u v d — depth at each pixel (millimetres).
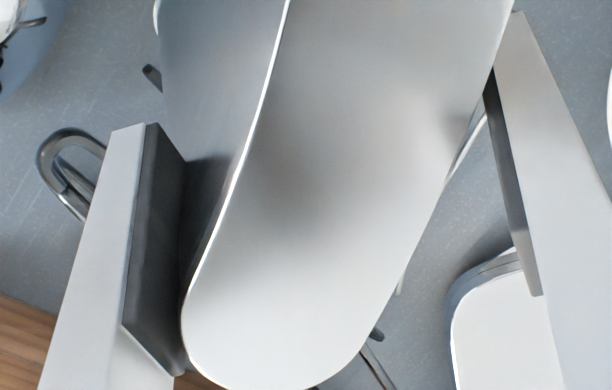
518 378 304
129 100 239
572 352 85
